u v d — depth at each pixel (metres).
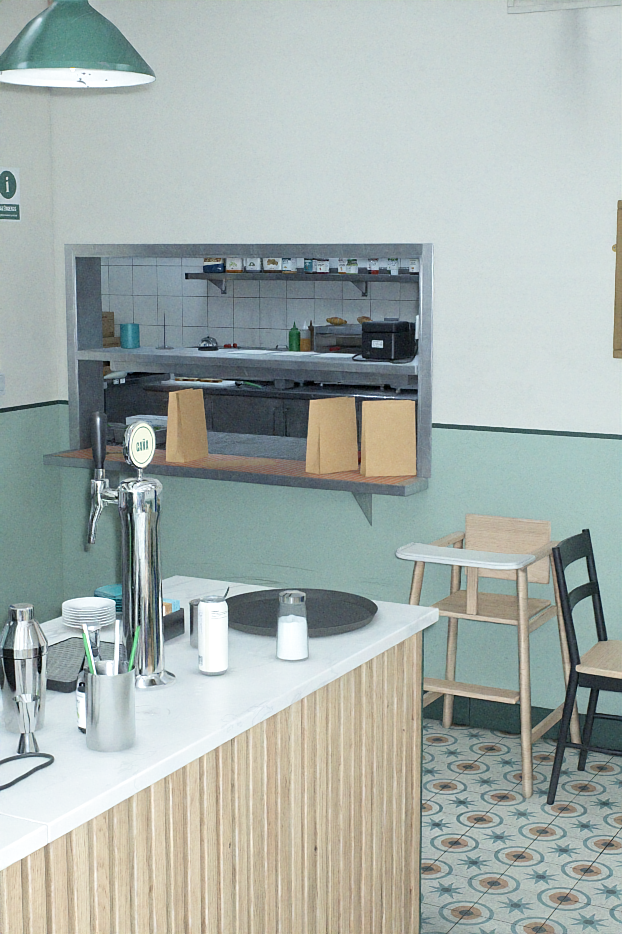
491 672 5.195
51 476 5.952
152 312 9.761
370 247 5.184
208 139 5.454
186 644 2.966
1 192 5.554
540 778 4.738
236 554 5.644
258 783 2.647
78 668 2.725
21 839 1.994
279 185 5.338
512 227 4.935
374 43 5.084
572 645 4.419
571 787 4.659
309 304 9.187
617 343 4.794
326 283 9.109
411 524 5.267
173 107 5.508
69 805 2.113
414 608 3.260
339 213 5.237
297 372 5.510
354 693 2.981
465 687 4.664
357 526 5.374
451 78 4.967
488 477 5.100
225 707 2.561
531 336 4.955
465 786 4.668
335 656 2.879
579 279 4.849
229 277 9.111
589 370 4.874
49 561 5.980
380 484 5.081
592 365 4.867
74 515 5.997
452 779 4.730
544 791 4.625
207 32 5.395
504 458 5.061
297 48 5.228
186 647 2.944
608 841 4.237
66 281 5.841
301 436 8.549
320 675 2.763
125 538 2.646
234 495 5.612
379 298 8.950
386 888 3.197
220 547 5.675
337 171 5.218
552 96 4.809
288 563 5.537
